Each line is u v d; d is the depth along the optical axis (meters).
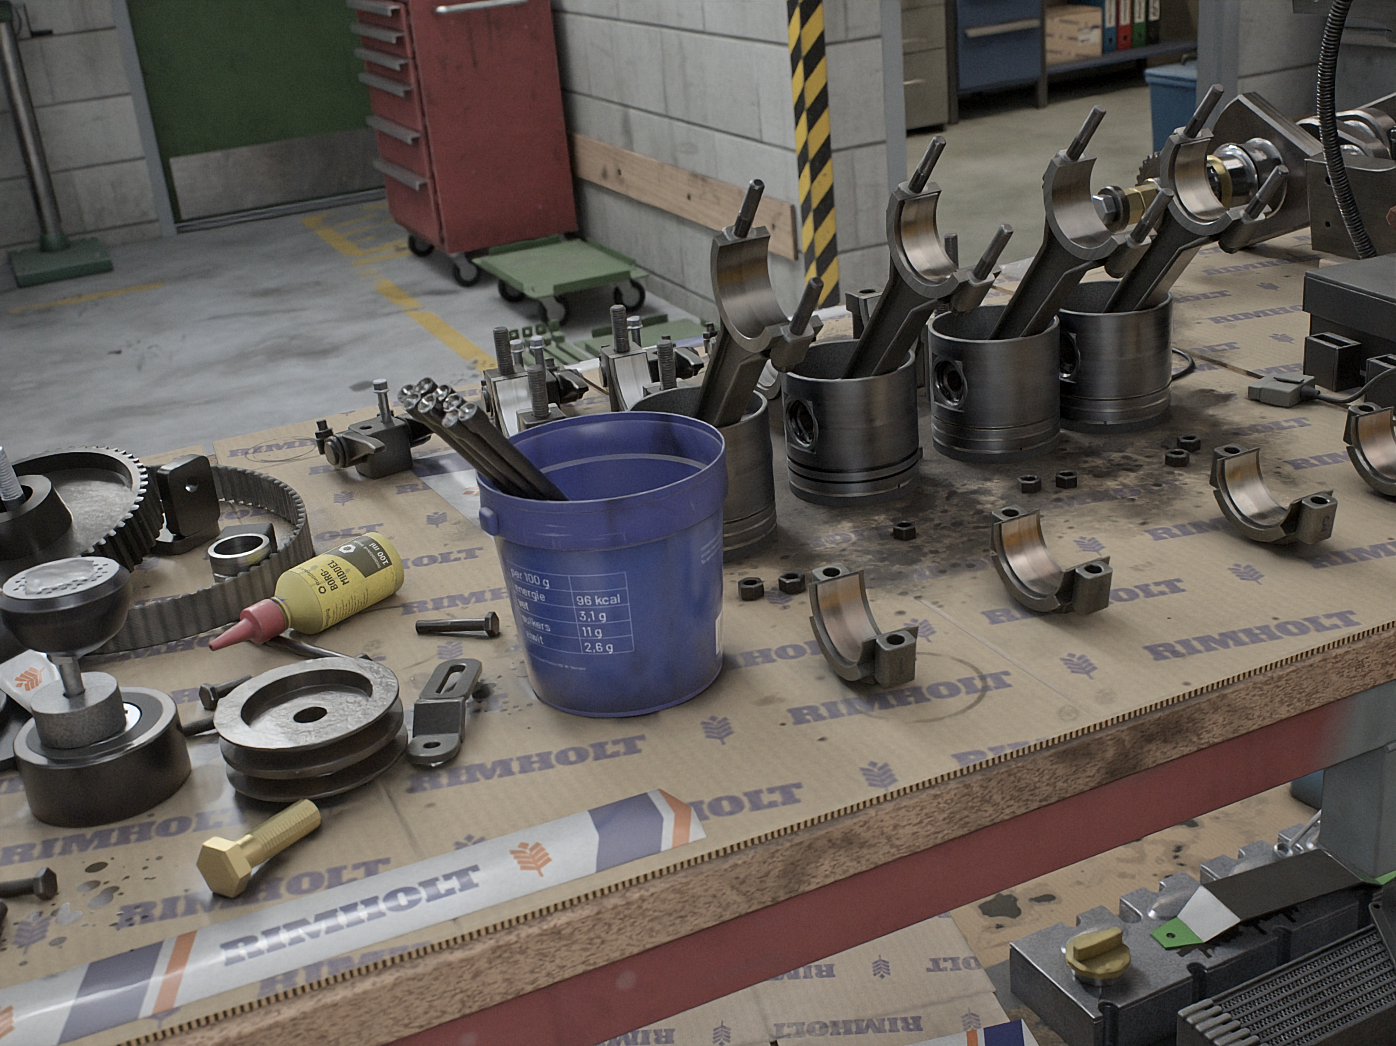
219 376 4.689
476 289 5.352
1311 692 0.861
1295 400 1.186
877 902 0.784
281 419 4.267
